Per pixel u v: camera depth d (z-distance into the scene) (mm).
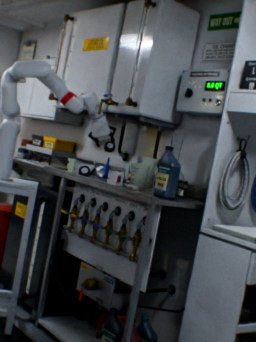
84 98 2681
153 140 2898
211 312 2182
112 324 2351
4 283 3134
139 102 2563
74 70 3097
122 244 2366
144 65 2570
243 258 2089
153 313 2715
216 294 2173
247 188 2376
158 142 2771
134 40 2660
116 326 2341
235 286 2101
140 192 2179
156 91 2593
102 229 2501
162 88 2616
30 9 3637
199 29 2721
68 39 3204
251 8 2284
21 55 4374
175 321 2583
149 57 2548
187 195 2611
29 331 2652
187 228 2603
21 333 2597
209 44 2641
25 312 2923
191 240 2571
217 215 2335
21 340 2506
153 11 2570
